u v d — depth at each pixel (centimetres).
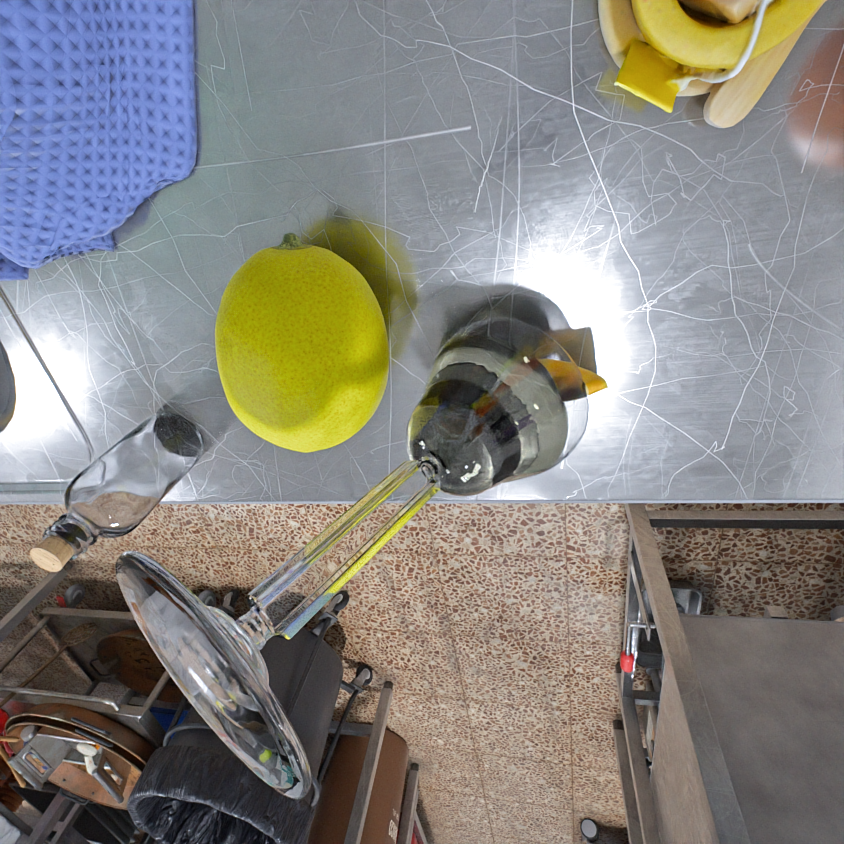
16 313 28.2
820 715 79.2
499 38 17.6
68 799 179.6
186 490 33.1
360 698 207.2
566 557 144.7
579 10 16.8
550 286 21.7
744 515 113.7
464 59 18.1
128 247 24.7
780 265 19.5
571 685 175.0
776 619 94.0
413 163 20.2
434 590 163.4
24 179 19.9
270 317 17.8
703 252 19.8
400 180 20.6
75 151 20.4
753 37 13.5
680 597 143.4
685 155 18.3
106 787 143.9
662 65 16.1
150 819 141.2
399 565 160.5
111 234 24.4
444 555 154.1
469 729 202.9
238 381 19.0
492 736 202.2
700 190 18.8
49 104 18.5
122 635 178.1
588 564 144.4
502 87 18.3
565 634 161.9
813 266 19.3
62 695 152.9
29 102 18.0
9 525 192.5
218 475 31.7
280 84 19.7
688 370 22.4
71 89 18.8
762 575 134.2
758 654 89.1
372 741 177.1
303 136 20.5
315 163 21.0
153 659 192.5
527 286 21.8
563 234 20.5
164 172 22.0
